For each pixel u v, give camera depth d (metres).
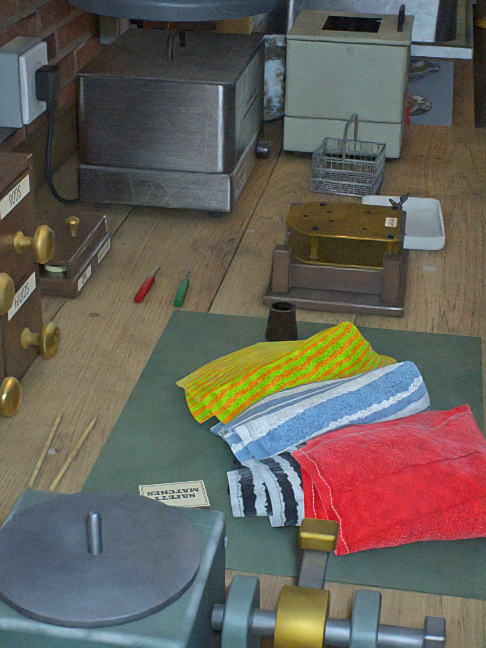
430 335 1.211
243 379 1.005
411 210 1.529
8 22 1.480
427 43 2.503
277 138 1.813
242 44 1.595
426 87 2.254
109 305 1.265
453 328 1.229
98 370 1.133
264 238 1.444
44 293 1.279
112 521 0.645
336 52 1.656
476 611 0.826
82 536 0.632
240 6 0.865
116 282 1.319
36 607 0.580
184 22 2.407
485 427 1.050
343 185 1.619
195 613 0.590
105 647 0.572
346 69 1.664
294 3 3.062
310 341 1.019
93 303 1.268
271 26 3.015
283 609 0.605
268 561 0.871
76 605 0.581
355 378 0.965
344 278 1.270
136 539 0.631
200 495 0.917
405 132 1.853
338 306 1.254
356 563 0.870
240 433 0.932
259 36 1.641
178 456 0.997
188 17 0.855
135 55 1.528
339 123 1.698
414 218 1.504
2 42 1.459
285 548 0.885
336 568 0.864
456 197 1.589
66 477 0.967
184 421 1.048
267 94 2.013
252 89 1.559
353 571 0.862
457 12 2.813
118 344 1.183
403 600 0.835
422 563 0.872
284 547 0.886
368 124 1.692
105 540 0.629
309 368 1.002
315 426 0.930
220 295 1.293
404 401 0.943
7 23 1.477
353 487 0.872
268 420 0.936
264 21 2.898
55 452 1.001
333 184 1.622
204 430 1.035
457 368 1.147
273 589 0.844
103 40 1.858
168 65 1.484
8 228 1.035
